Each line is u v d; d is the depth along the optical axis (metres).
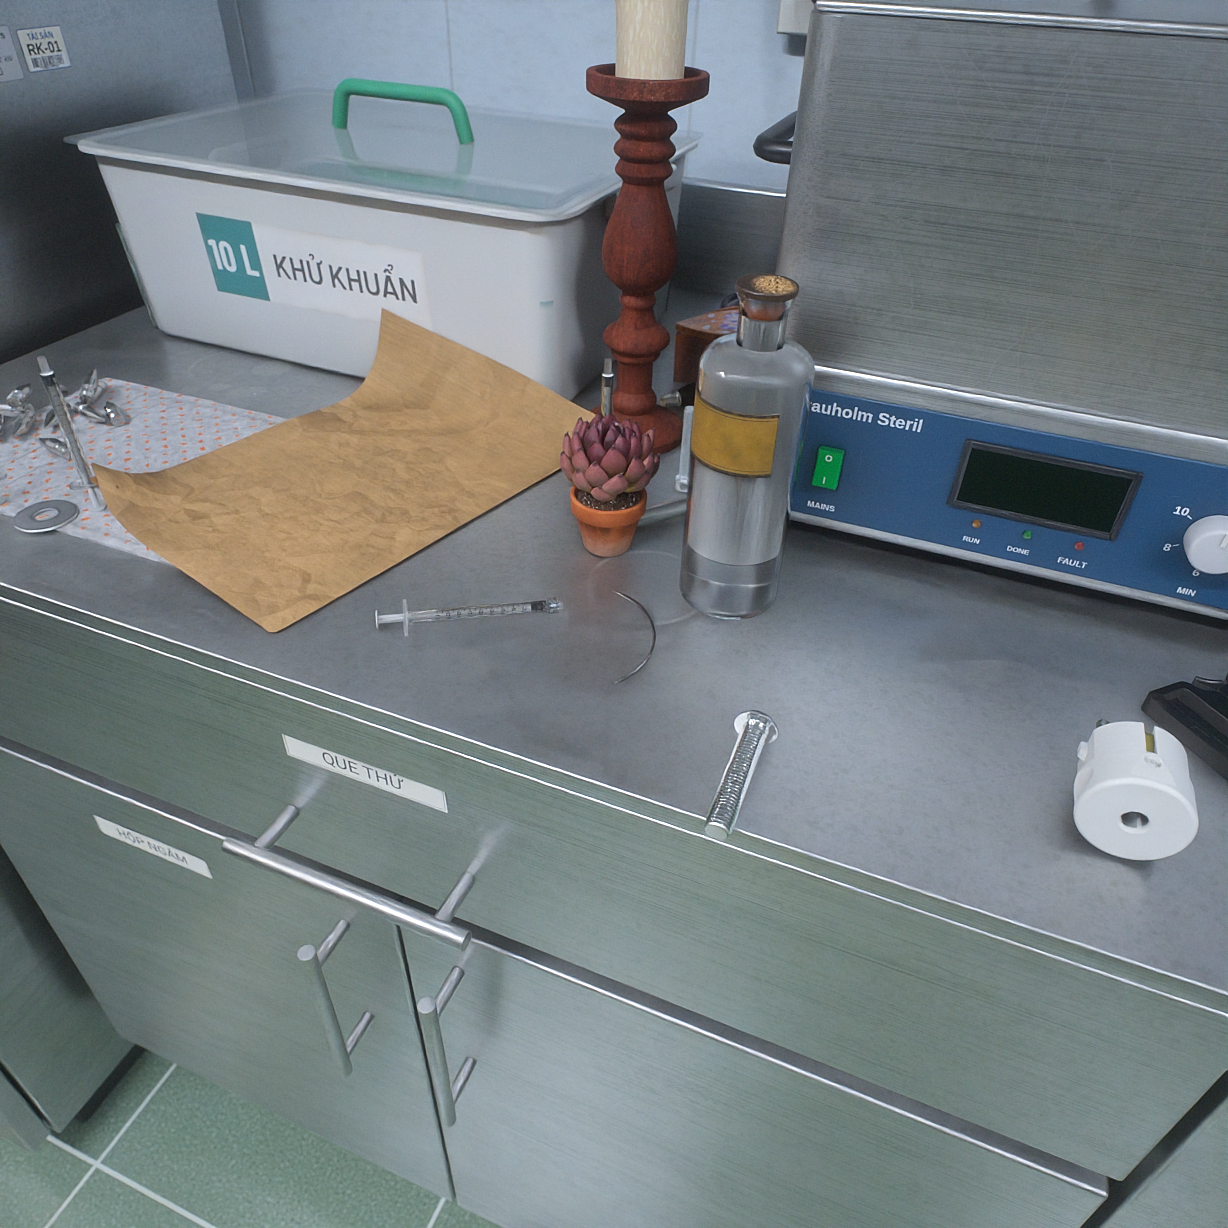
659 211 0.557
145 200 0.696
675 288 0.914
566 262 0.611
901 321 0.457
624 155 0.537
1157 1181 0.458
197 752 0.588
